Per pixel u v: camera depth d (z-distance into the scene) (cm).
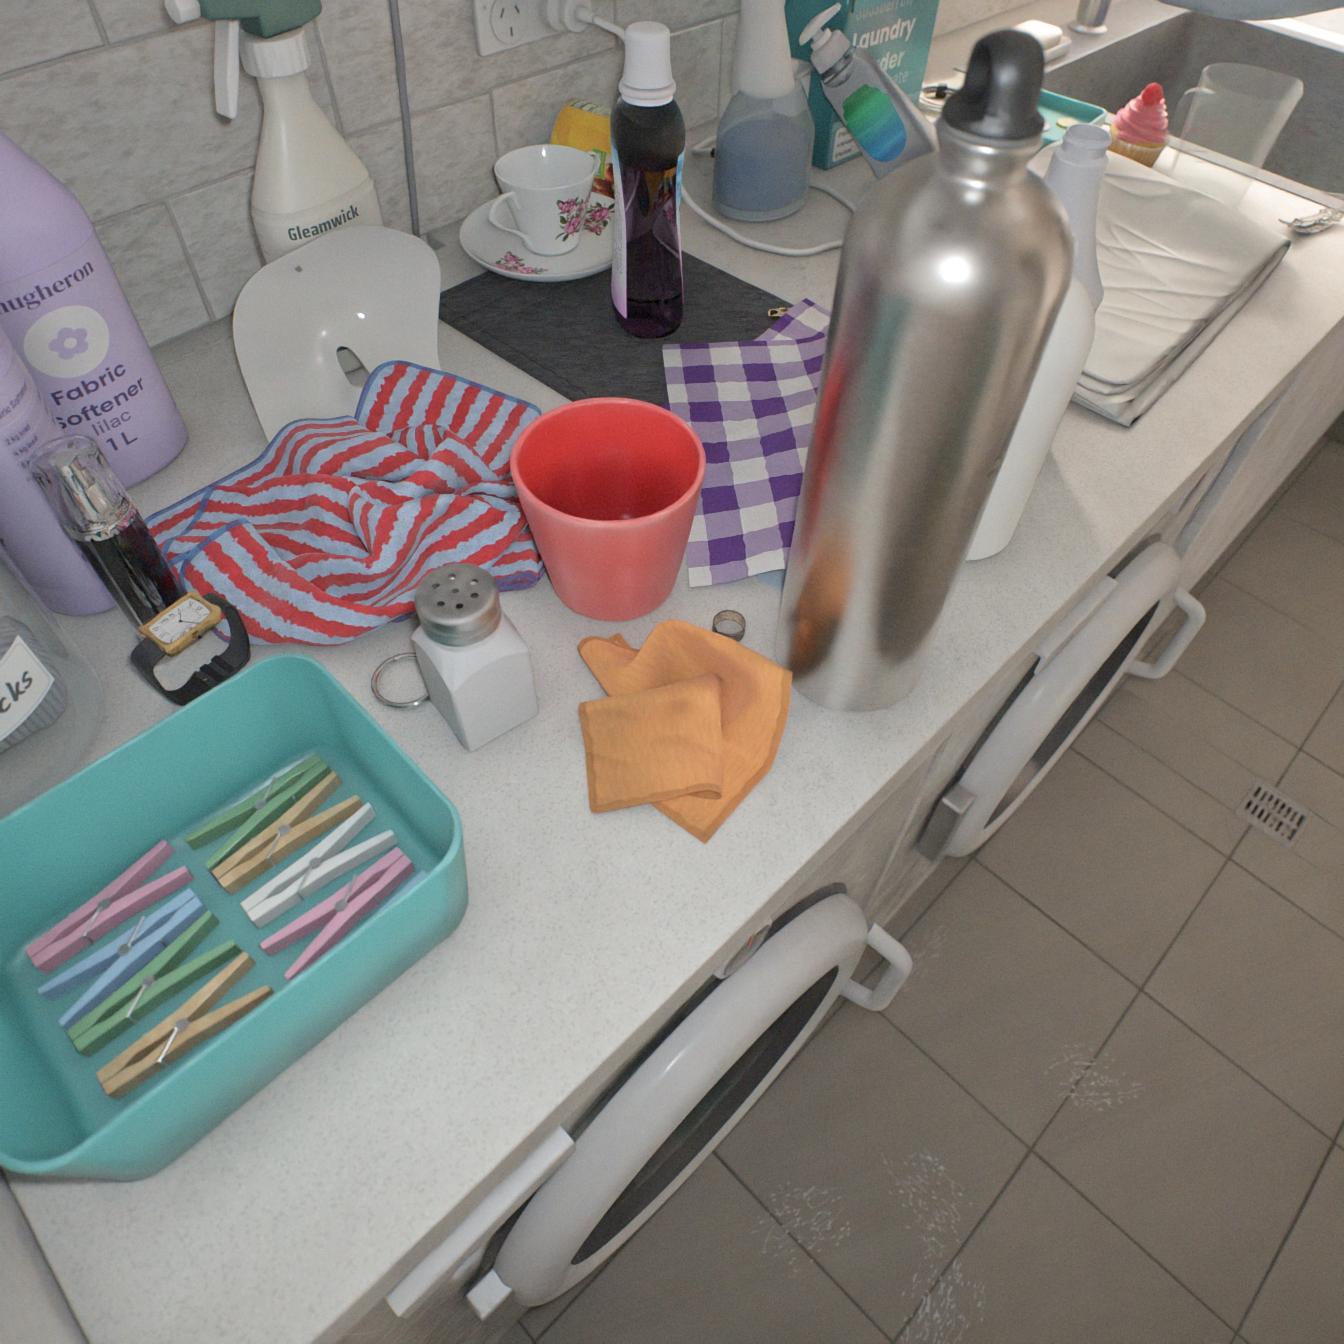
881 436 37.1
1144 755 158.5
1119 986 133.3
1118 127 95.2
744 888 44.9
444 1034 40.3
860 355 35.4
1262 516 197.7
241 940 42.3
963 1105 122.9
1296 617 179.6
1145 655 172.5
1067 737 124.6
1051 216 31.7
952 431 36.0
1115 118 96.0
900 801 80.2
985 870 144.5
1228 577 185.9
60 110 58.1
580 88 86.0
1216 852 147.1
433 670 45.9
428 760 49.0
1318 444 214.2
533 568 56.2
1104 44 120.7
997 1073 125.6
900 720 51.2
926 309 32.3
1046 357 46.9
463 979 41.8
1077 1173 117.8
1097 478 64.5
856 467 38.9
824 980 89.6
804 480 43.6
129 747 40.5
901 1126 121.2
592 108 83.4
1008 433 37.8
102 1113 37.5
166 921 42.2
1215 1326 107.2
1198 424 68.8
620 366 70.6
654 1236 112.7
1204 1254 112.0
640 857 45.8
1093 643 89.6
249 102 66.2
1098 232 81.4
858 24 83.9
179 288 70.6
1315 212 92.0
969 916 139.7
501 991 41.5
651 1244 112.1
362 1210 35.9
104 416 57.3
